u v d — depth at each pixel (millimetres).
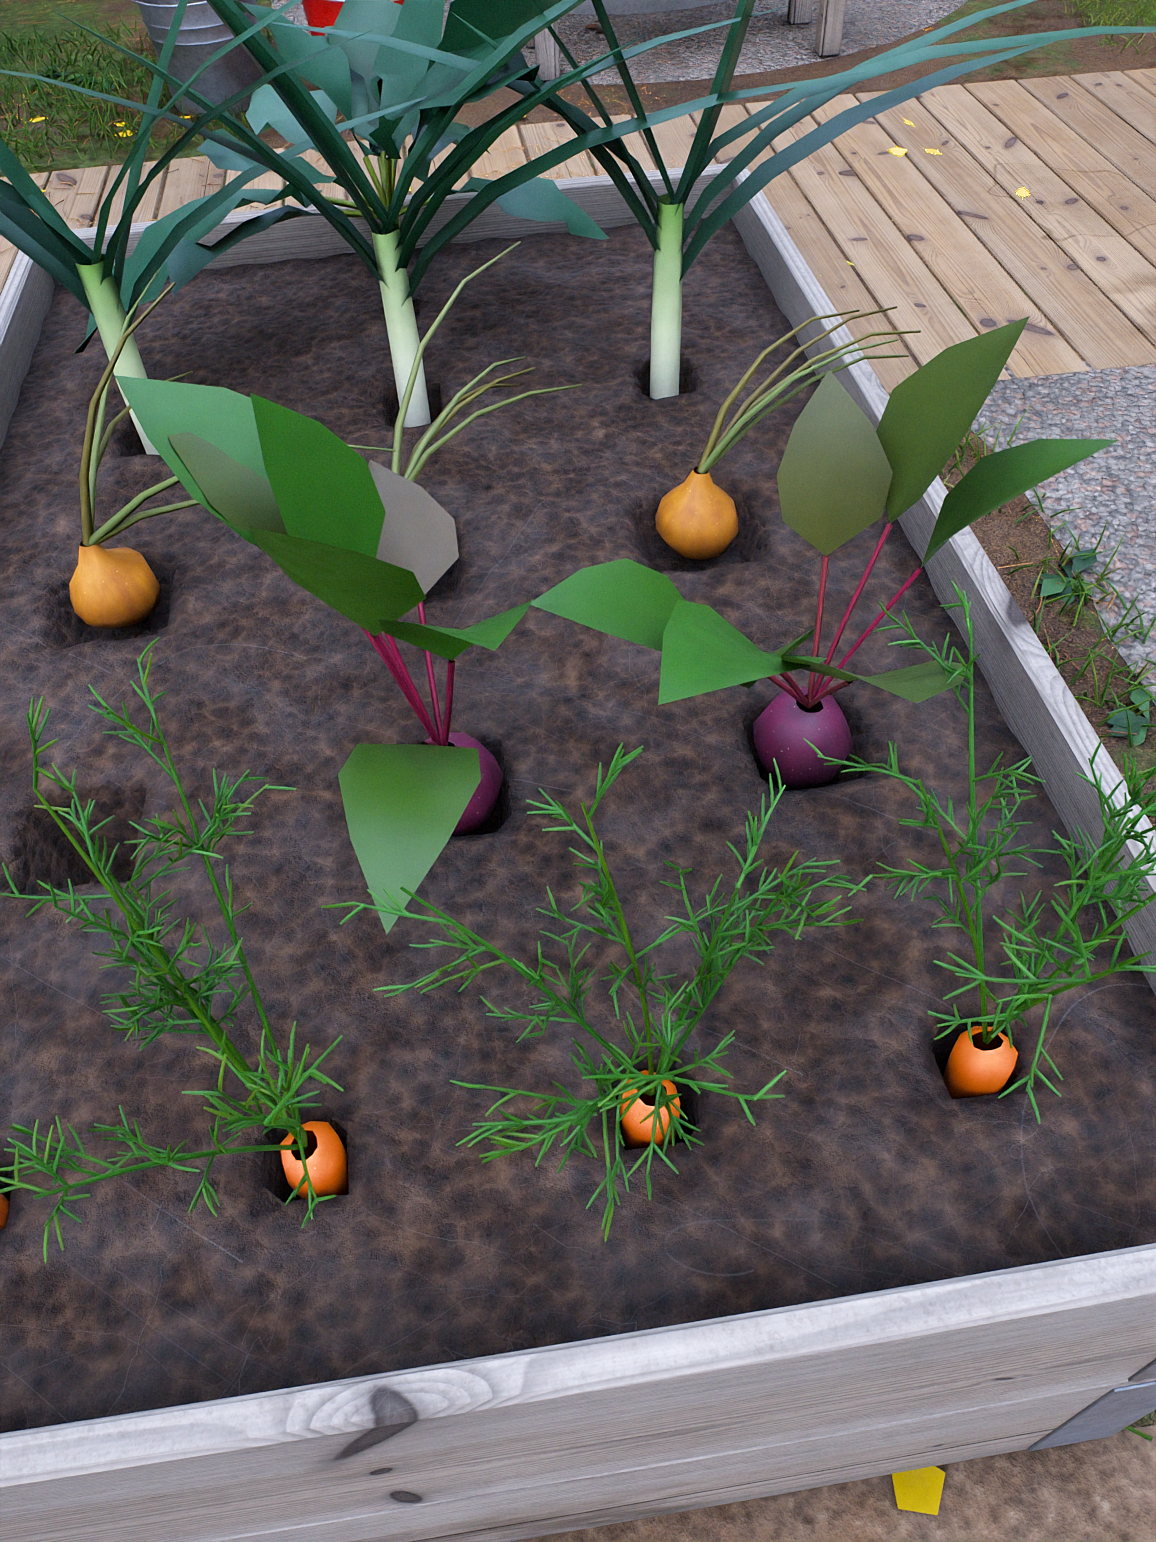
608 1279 540
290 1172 571
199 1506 533
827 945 655
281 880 701
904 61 859
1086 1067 600
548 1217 560
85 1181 422
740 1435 590
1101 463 1559
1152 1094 588
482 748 735
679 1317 527
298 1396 466
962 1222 550
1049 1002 432
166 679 821
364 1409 462
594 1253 546
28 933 680
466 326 1146
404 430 1023
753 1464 668
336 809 735
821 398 642
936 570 848
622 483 956
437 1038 626
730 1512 781
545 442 1001
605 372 1077
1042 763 723
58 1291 546
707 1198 564
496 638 498
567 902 684
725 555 938
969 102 2435
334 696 802
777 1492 773
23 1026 640
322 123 848
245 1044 626
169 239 928
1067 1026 613
